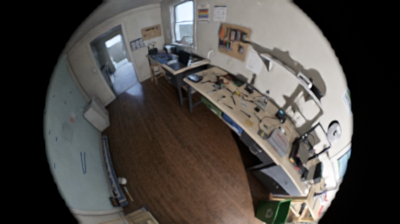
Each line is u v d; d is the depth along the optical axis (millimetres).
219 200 1055
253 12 384
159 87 2330
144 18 1095
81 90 1054
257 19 435
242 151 1445
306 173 466
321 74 230
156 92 2220
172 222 845
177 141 1548
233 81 1191
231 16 607
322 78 239
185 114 1839
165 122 1743
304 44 227
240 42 823
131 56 1760
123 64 4066
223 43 1009
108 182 975
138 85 2466
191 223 853
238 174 1251
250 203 974
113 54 3789
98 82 1482
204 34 1120
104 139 1380
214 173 1278
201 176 1257
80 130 815
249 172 1253
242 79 1205
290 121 853
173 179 1225
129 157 1356
